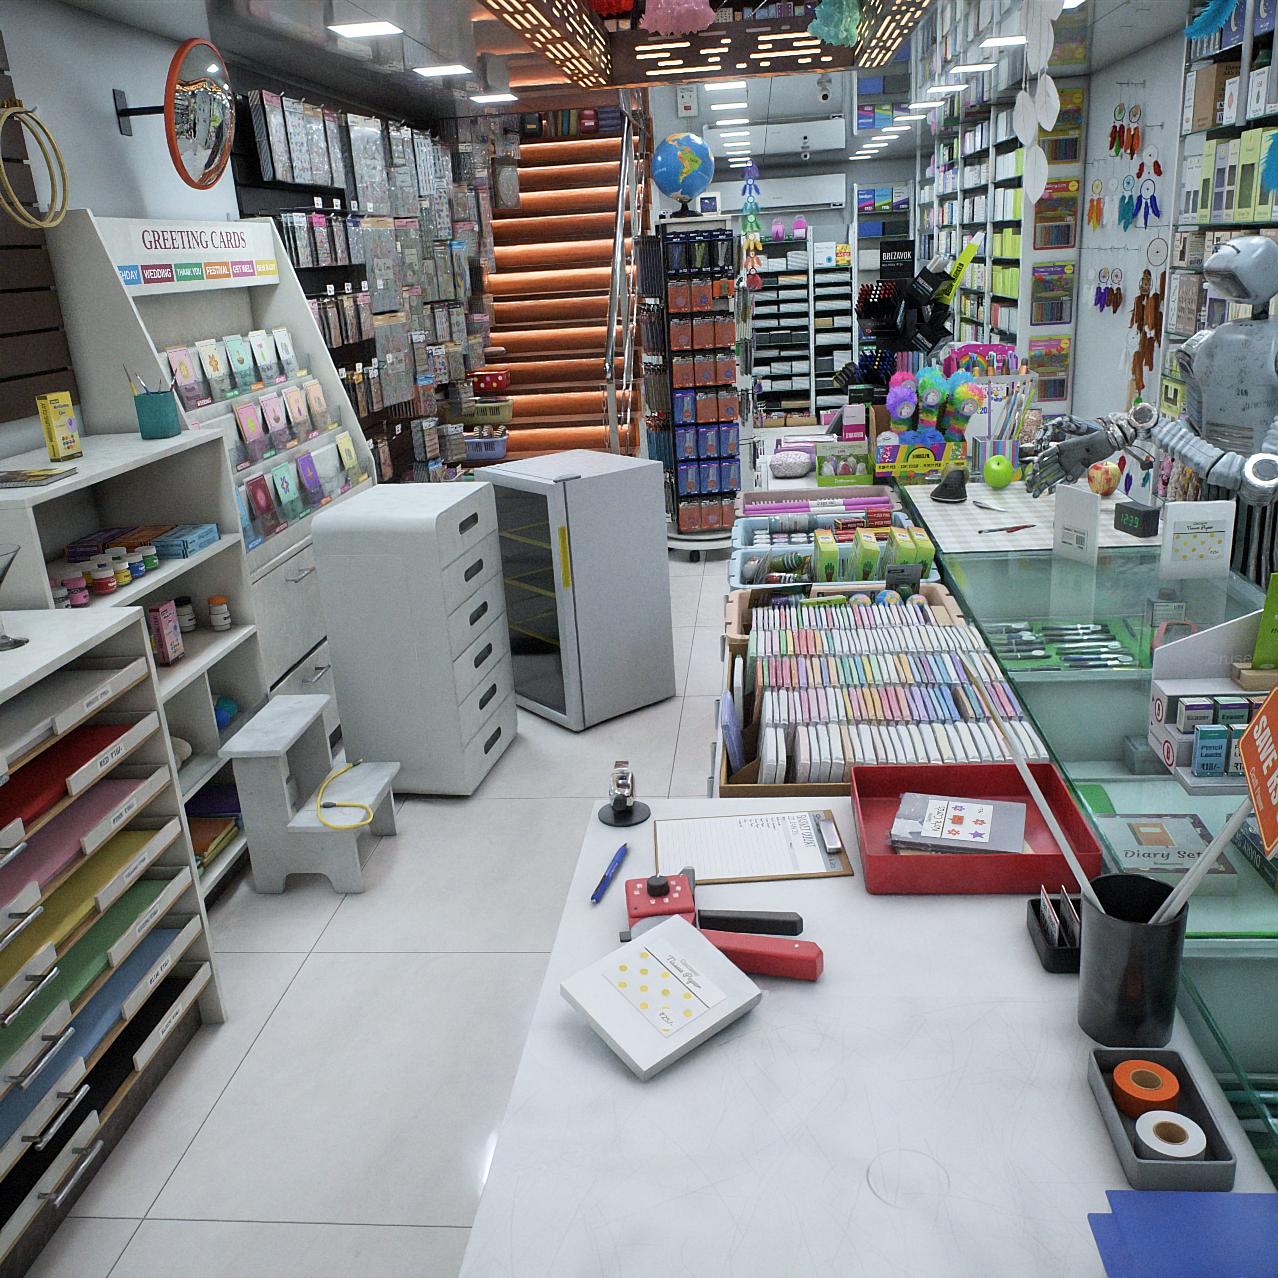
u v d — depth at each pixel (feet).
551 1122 3.206
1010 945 3.859
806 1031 3.506
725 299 18.406
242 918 9.634
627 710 13.262
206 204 12.643
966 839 4.367
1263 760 2.803
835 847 4.463
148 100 11.491
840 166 39.825
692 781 11.564
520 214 24.782
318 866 9.857
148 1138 7.236
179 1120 7.373
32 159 9.615
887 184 39.847
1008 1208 2.829
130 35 11.193
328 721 12.397
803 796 5.052
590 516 12.350
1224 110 13.445
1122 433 8.840
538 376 22.442
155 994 7.923
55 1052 6.137
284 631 11.335
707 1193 2.932
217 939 9.354
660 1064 3.352
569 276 23.833
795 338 32.848
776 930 3.941
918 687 5.891
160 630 9.487
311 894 9.935
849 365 13.779
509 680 12.618
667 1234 2.819
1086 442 8.958
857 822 4.521
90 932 7.291
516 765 12.187
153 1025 7.595
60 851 6.709
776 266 32.252
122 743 7.115
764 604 7.725
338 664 11.146
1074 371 21.536
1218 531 7.147
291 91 14.920
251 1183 6.825
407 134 17.695
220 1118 7.367
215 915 9.706
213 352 11.672
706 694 13.769
